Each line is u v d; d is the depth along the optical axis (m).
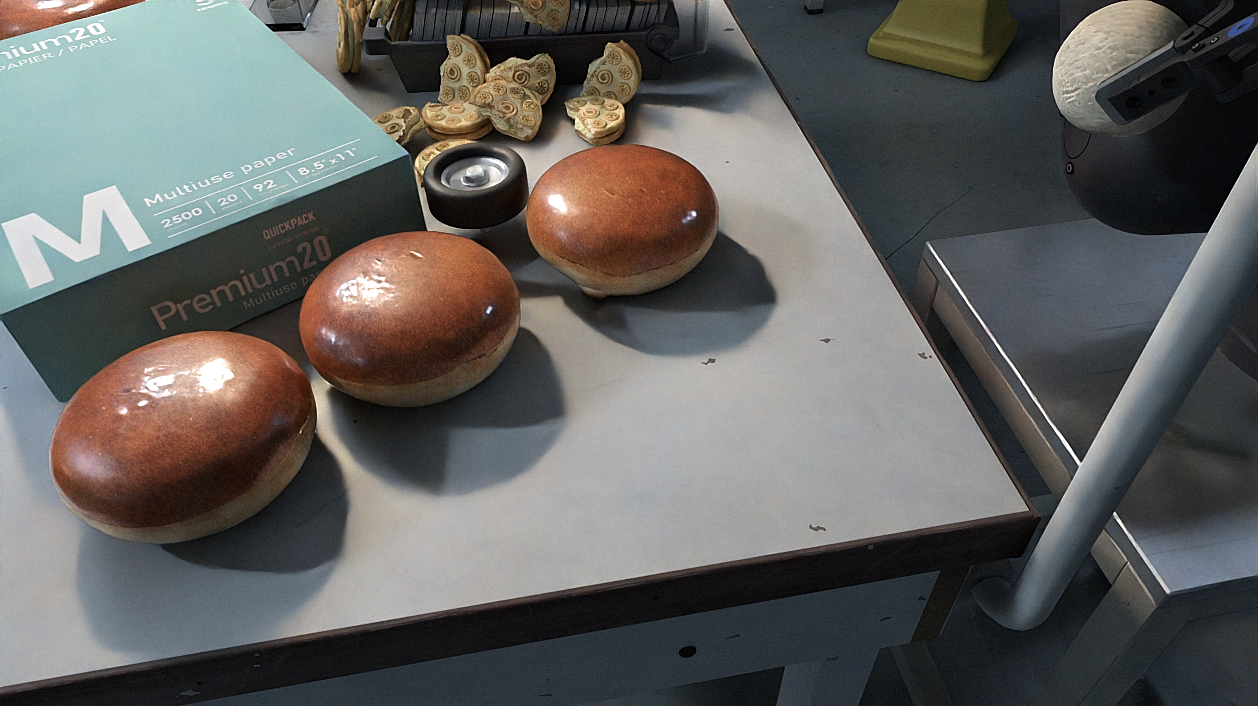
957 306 0.712
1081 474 0.356
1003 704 1.107
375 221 0.513
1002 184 1.886
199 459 0.366
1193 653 1.150
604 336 0.485
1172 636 0.563
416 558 0.388
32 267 0.435
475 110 0.616
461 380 0.428
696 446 0.430
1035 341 0.664
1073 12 0.517
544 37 0.646
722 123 0.637
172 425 0.373
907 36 2.235
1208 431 0.601
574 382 0.461
